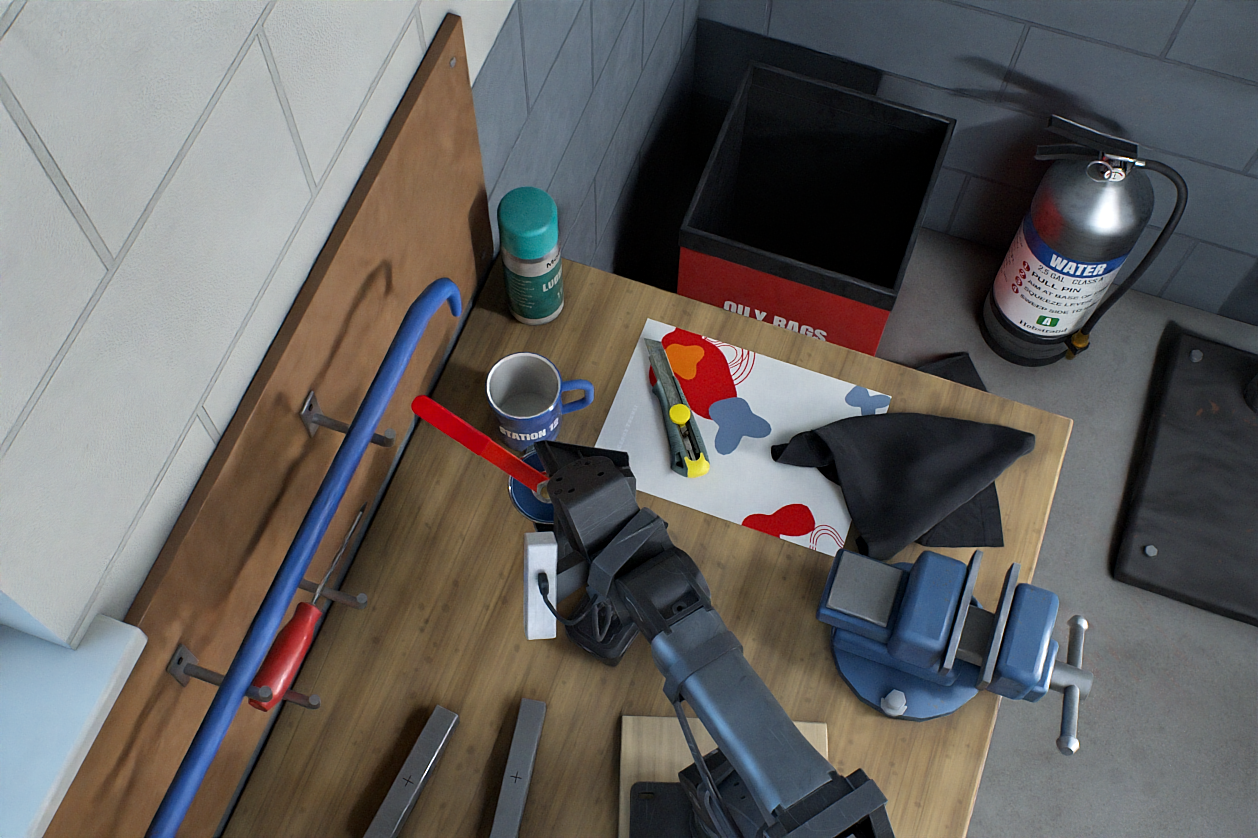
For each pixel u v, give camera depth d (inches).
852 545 63.47
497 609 62.12
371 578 62.66
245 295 43.95
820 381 66.79
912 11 92.48
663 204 111.38
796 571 62.95
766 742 43.06
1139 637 98.54
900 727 60.17
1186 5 84.73
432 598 62.30
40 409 35.02
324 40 43.54
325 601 59.67
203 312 41.62
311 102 44.04
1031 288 98.72
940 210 109.38
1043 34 90.38
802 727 59.43
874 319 90.00
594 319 68.06
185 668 47.14
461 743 59.73
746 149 101.99
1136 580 98.68
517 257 62.63
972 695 60.10
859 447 64.80
